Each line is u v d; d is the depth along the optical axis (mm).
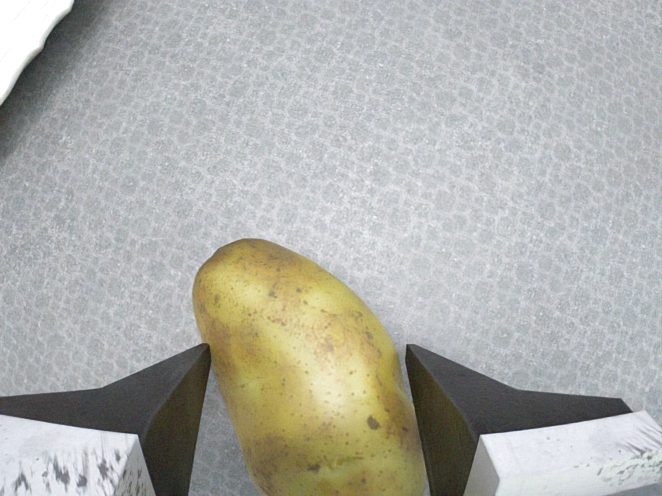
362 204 168
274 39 176
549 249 165
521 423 79
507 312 163
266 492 120
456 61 173
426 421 109
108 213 169
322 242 166
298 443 114
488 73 173
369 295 164
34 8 174
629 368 159
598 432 71
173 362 112
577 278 164
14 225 169
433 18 176
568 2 177
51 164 172
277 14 177
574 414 81
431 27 175
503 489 64
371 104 172
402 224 167
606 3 177
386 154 170
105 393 87
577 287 163
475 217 167
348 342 120
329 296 124
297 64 174
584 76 172
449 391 96
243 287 124
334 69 174
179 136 172
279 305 121
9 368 163
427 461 106
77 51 178
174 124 172
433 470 100
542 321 162
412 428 122
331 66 174
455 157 169
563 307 162
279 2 178
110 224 169
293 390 116
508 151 169
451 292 164
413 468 118
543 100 171
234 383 127
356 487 111
